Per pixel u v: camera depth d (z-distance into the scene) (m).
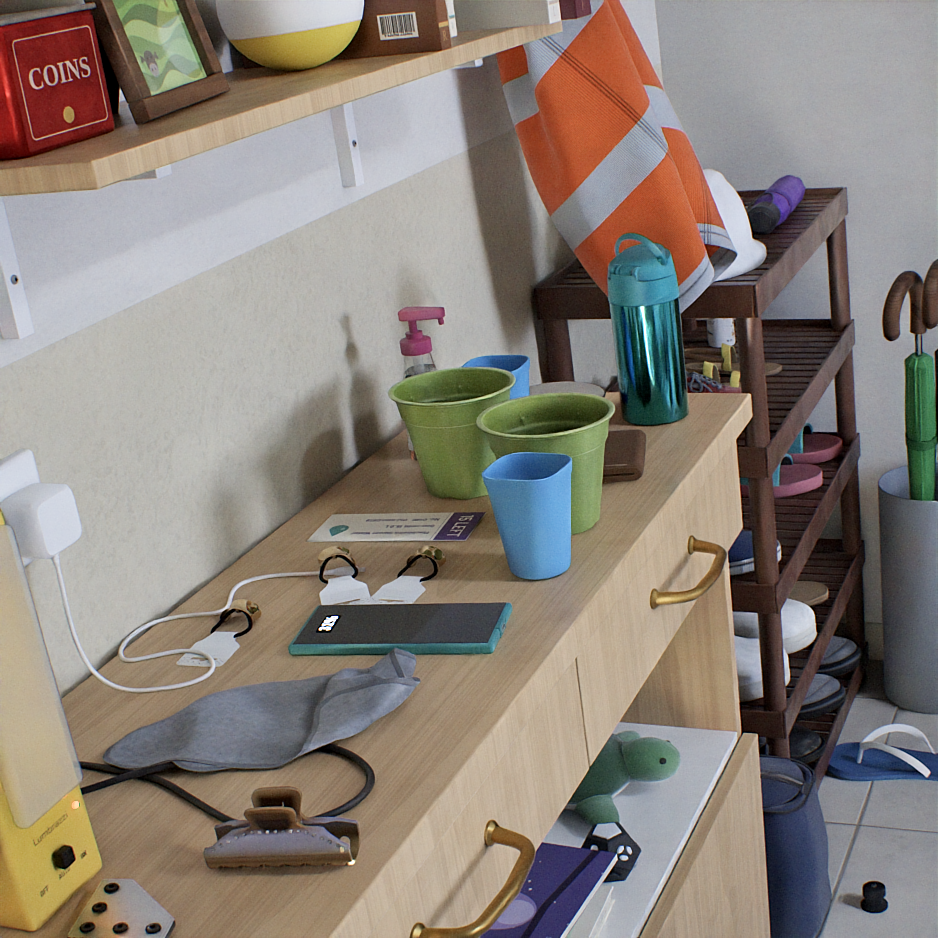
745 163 2.571
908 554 2.545
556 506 1.272
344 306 1.608
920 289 2.256
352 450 1.635
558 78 1.780
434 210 1.793
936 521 2.499
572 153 1.800
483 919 1.025
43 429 1.181
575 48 1.778
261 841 0.931
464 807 1.037
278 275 1.487
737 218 2.054
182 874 0.950
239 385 1.432
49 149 0.974
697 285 1.834
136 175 0.942
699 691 1.863
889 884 2.215
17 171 0.923
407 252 1.734
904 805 2.399
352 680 1.126
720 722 1.870
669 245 1.821
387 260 1.691
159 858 0.969
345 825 0.949
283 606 1.313
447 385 1.541
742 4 2.465
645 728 1.900
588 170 1.807
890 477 2.636
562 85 1.783
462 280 1.870
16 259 1.121
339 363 1.603
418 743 1.071
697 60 2.529
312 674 1.188
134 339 1.283
